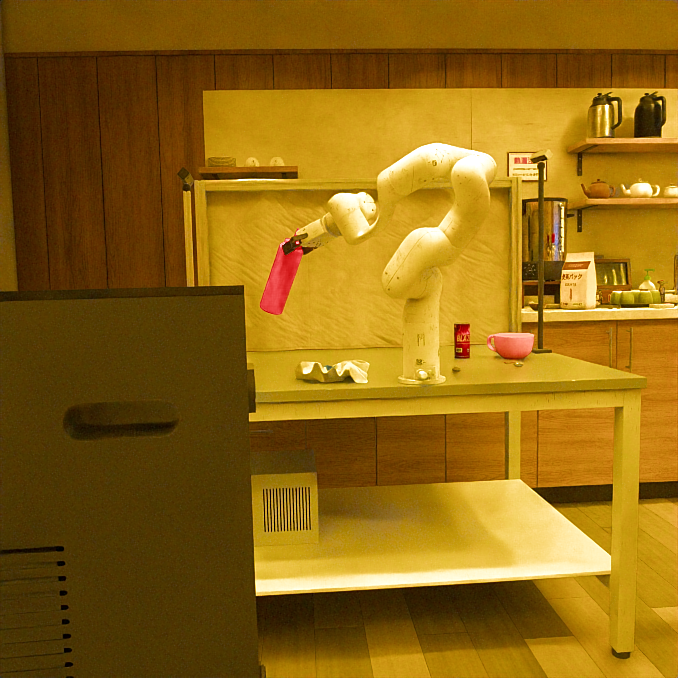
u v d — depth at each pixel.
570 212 3.483
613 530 1.768
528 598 2.122
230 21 3.305
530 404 1.678
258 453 2.245
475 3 3.363
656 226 3.516
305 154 3.380
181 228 3.386
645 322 2.885
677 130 3.475
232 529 0.691
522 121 3.425
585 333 2.875
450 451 2.890
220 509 0.687
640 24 3.419
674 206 3.423
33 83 3.280
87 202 3.348
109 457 0.666
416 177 1.562
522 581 2.244
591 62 3.423
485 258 2.616
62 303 0.646
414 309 1.667
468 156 1.535
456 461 2.896
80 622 0.676
